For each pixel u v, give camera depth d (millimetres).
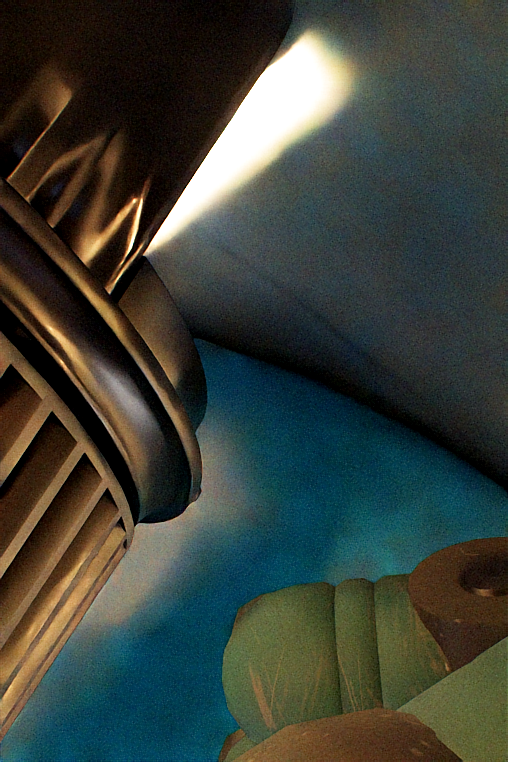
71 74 231
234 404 403
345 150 314
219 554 381
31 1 228
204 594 377
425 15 264
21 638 253
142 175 240
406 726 87
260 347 419
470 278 326
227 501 388
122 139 236
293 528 382
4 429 233
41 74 229
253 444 394
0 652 252
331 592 142
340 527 381
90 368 240
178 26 240
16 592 245
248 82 251
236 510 386
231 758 153
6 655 252
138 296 244
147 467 264
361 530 380
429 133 292
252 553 380
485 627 132
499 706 87
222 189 359
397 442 390
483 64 266
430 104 284
